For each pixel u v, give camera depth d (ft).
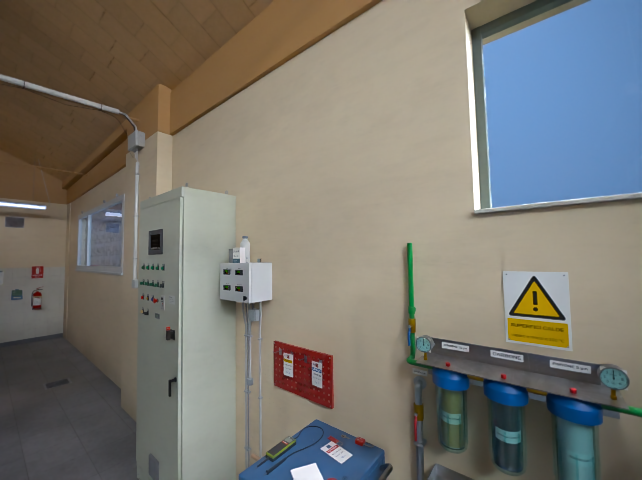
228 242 7.290
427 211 4.311
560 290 3.280
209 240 6.878
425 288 4.291
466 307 3.922
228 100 7.953
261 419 6.598
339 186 5.385
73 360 16.687
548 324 3.339
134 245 10.555
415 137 4.468
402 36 4.662
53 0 8.181
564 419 2.836
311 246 5.785
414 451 4.307
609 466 2.971
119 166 13.792
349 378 5.098
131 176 11.397
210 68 8.441
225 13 7.295
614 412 2.957
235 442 7.165
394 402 4.541
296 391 5.832
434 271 4.215
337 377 5.266
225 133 7.991
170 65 9.271
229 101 7.919
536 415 3.386
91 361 16.406
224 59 7.956
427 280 4.276
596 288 3.093
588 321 3.125
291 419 5.982
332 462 4.176
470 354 3.857
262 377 6.622
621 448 2.920
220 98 8.015
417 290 4.368
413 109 4.504
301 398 5.821
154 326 7.102
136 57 9.345
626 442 2.899
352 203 5.185
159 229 7.033
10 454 8.528
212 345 6.808
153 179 9.902
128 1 7.677
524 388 3.180
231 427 7.098
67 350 18.560
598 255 3.092
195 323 6.506
